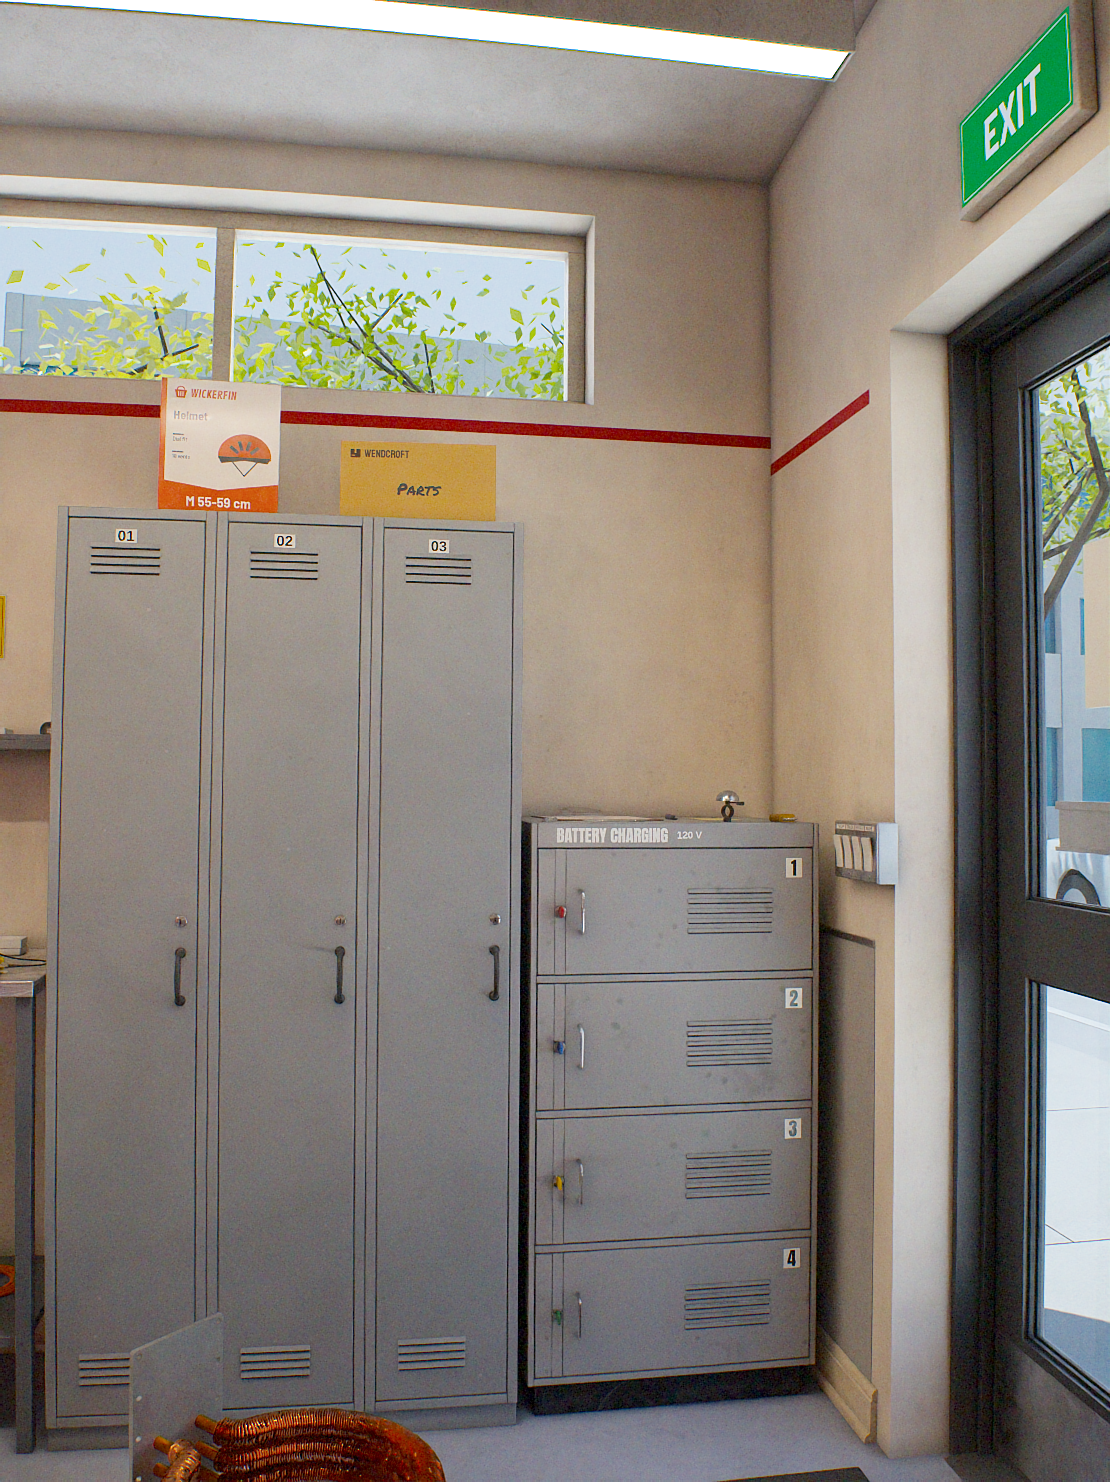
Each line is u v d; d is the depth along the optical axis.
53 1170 2.241
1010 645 2.259
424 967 2.371
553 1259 2.388
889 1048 2.297
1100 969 1.961
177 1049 2.288
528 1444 2.296
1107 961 1.943
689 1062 2.448
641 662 2.948
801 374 2.815
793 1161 2.476
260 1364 2.285
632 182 2.999
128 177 2.800
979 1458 2.224
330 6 1.572
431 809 2.387
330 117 2.768
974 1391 2.251
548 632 2.914
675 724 2.954
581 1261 2.396
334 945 2.345
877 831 2.274
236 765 2.330
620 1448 2.283
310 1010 2.332
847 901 2.511
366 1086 2.343
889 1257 2.271
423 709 2.393
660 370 2.988
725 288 3.026
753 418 3.022
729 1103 2.463
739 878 2.484
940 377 2.351
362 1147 2.336
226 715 2.331
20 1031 2.248
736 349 3.023
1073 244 1.924
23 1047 2.248
